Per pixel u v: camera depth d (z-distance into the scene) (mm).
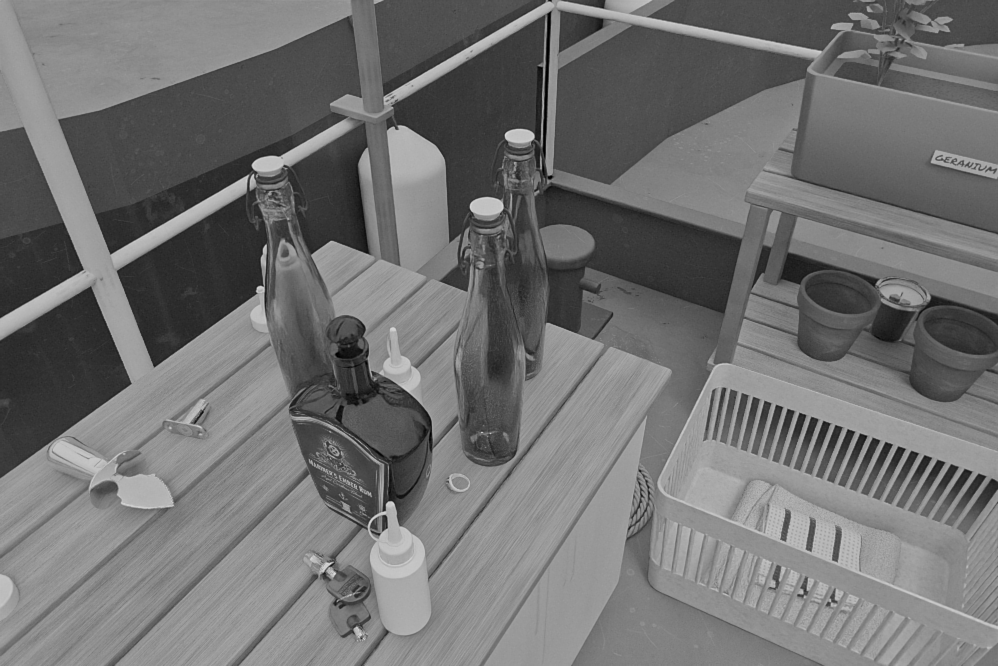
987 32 2928
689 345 1658
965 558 1190
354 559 720
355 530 752
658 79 2161
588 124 1924
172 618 676
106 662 648
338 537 738
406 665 644
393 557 601
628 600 1209
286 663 645
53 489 781
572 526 757
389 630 660
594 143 1990
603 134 2013
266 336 957
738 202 2099
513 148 729
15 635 667
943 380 1268
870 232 1098
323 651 653
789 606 1076
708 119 2477
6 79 720
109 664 650
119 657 658
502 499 771
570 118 1838
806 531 1238
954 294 1443
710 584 1137
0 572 710
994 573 1046
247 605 685
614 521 1011
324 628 669
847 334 1322
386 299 1012
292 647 656
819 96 1088
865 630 1119
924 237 1066
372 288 1030
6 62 707
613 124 2038
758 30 2436
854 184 1137
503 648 759
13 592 681
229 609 682
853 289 1380
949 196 1074
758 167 2243
